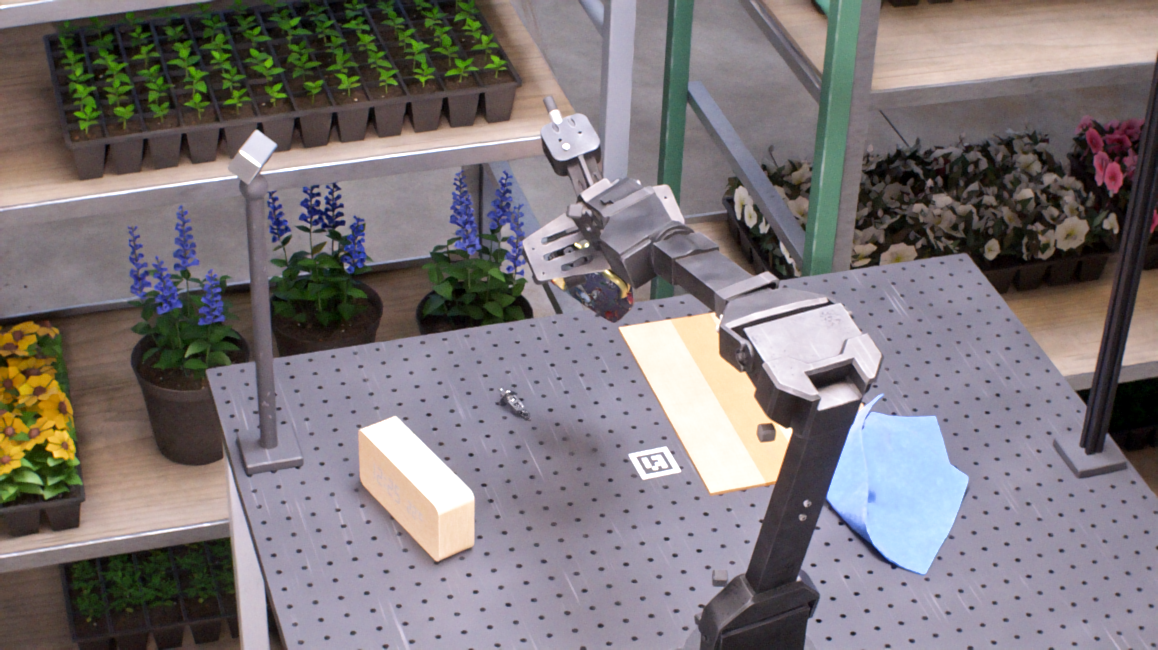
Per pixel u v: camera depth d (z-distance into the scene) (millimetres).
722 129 3126
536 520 2193
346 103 2520
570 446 2291
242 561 2493
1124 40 2847
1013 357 2449
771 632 1893
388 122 2548
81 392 2964
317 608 2076
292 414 2315
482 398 2351
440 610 2082
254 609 2541
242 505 2225
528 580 2121
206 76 2553
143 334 2791
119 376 2997
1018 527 2211
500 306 2844
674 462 2276
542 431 2309
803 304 1737
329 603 2083
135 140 2450
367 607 2081
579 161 2025
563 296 2775
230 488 2427
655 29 4964
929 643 2069
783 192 3214
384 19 2690
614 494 2231
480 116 2608
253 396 2337
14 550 2698
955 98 2710
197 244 4190
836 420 1686
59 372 2815
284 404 2328
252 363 2384
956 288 2555
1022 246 3196
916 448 2256
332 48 2628
